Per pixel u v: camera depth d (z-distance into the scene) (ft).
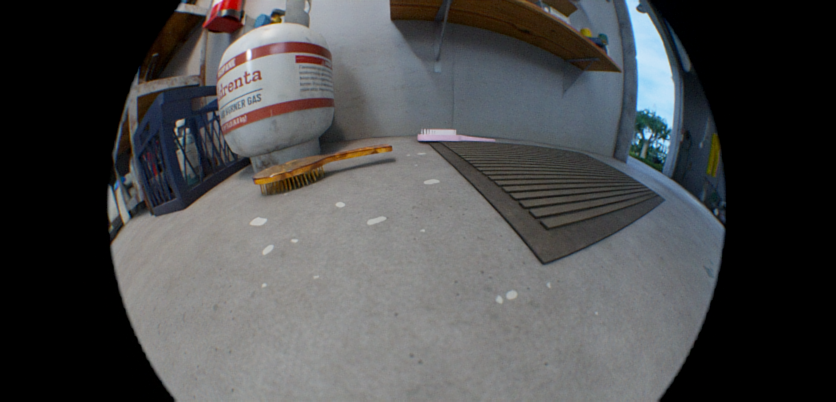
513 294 0.283
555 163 1.064
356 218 0.515
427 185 0.717
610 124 2.014
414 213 0.537
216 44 0.718
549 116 1.972
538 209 0.497
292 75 0.737
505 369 0.168
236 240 0.389
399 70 1.607
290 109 0.825
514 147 1.420
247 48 0.458
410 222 0.497
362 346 0.211
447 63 1.602
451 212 0.539
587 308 0.213
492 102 1.866
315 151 1.292
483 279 0.321
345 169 0.933
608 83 1.575
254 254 0.352
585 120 1.994
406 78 1.662
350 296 0.290
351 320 0.248
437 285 0.316
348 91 1.654
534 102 1.868
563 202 0.542
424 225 0.484
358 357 0.194
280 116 0.800
